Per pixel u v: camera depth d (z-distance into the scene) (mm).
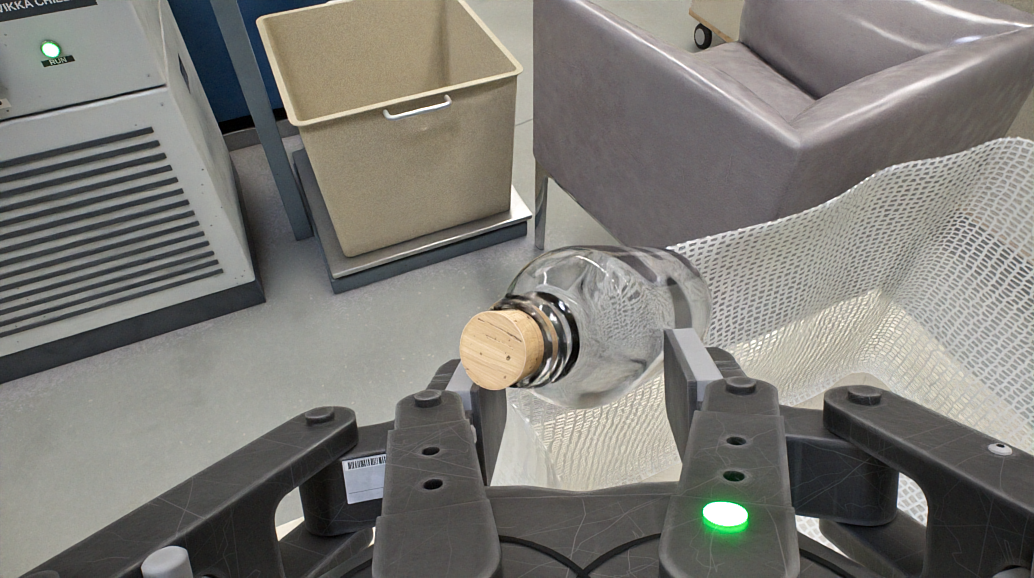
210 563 84
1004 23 1141
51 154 1189
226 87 2031
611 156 1257
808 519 384
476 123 1511
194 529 82
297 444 103
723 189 1018
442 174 1580
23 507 1298
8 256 1291
